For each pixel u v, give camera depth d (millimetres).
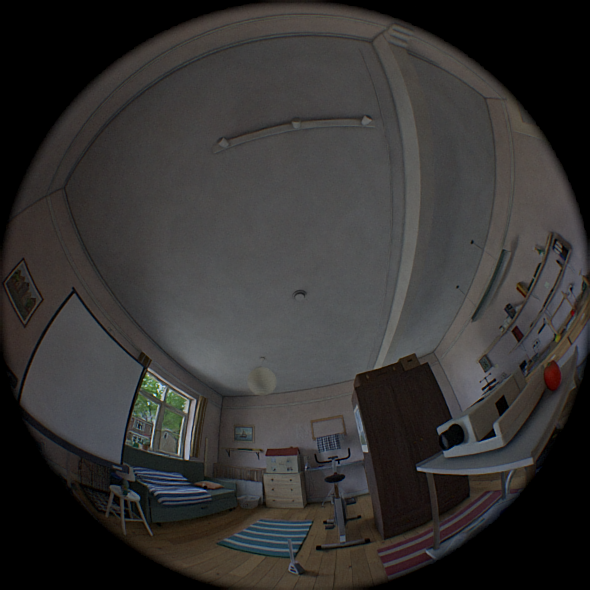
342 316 2257
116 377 805
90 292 1197
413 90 403
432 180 953
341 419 3114
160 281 1651
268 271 1733
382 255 1700
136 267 1477
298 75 542
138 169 835
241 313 2074
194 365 2880
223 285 1789
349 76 519
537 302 632
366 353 2997
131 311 1889
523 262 838
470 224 1394
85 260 1107
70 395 297
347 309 2180
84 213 817
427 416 1139
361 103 713
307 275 1803
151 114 506
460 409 2218
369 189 1251
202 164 997
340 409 3296
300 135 943
